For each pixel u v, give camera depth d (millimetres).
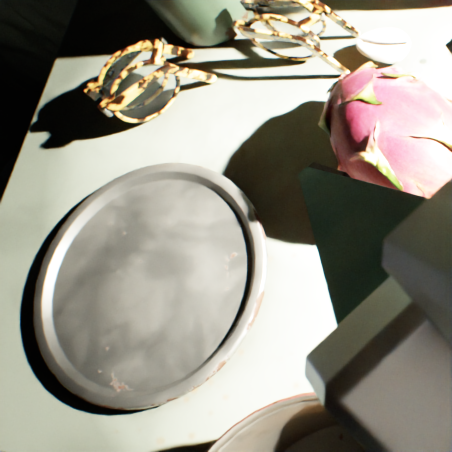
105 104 536
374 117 440
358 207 121
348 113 452
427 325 72
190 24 561
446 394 74
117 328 514
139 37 609
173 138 567
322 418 442
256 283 497
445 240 54
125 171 566
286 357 487
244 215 517
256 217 515
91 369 509
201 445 480
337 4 575
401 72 484
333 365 73
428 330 72
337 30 566
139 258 529
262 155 544
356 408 71
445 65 534
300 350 486
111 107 535
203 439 481
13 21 1023
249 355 493
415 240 58
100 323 519
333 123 463
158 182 549
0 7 994
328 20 571
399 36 529
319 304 494
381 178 446
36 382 522
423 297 56
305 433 455
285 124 548
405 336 72
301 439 460
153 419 493
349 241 110
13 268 559
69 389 502
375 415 72
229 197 527
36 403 517
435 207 61
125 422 497
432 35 545
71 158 582
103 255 538
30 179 584
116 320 517
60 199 571
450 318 52
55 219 566
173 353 499
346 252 106
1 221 577
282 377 483
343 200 132
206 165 552
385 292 79
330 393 71
